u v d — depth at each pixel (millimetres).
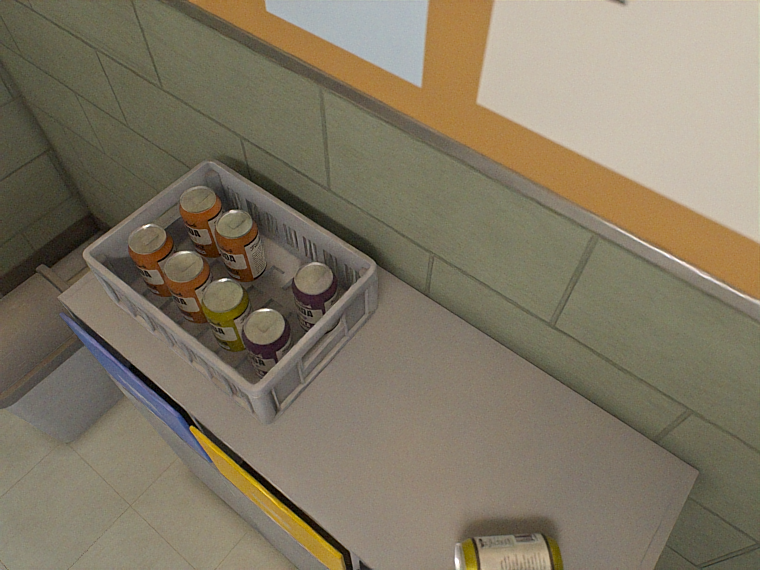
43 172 1884
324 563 965
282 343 800
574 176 598
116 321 952
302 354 802
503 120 608
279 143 961
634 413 842
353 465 829
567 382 898
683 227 557
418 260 933
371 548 770
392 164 809
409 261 952
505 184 697
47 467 1708
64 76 1373
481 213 760
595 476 826
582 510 800
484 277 851
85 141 1603
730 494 827
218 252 991
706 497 869
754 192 489
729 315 617
